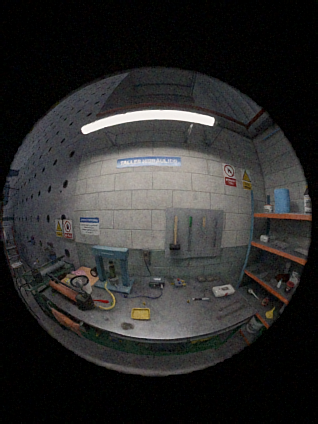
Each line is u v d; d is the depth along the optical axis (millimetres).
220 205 928
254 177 874
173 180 935
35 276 408
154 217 967
